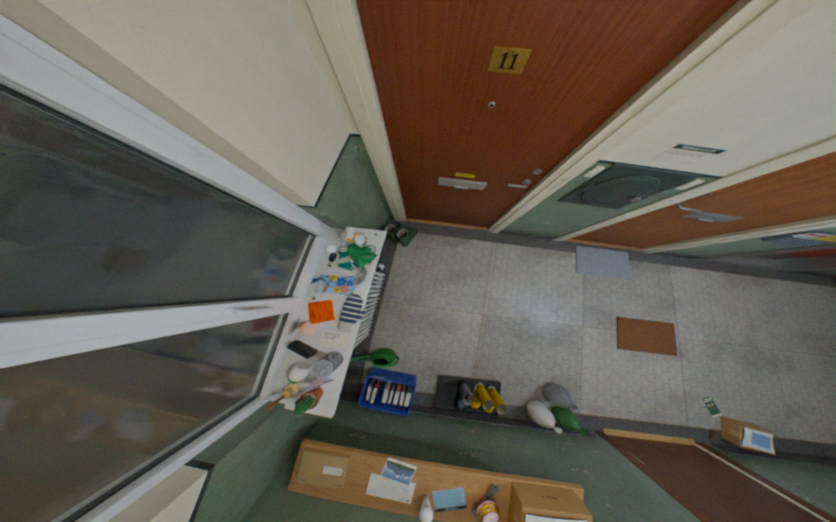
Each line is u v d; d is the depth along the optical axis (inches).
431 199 63.15
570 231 69.89
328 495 32.18
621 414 61.85
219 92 14.72
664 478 44.55
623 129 26.36
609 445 54.04
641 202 44.48
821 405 60.76
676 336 69.13
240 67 15.61
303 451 34.36
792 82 17.93
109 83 11.34
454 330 71.64
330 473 32.52
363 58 22.38
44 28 8.41
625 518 34.08
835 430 58.37
